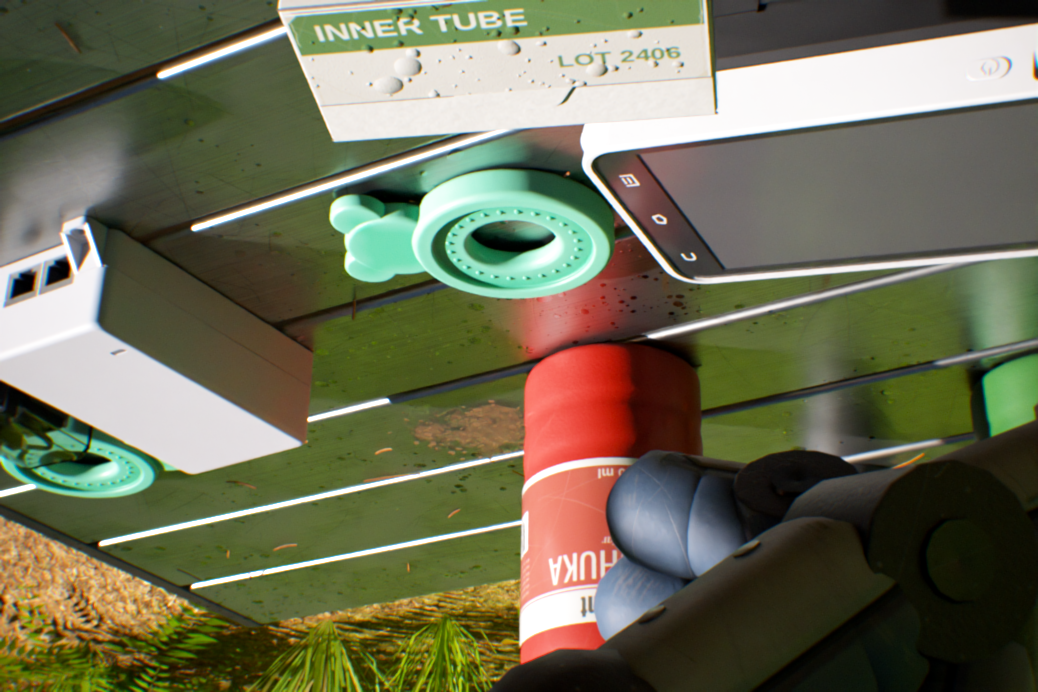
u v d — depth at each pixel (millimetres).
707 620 108
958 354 654
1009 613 114
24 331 579
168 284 594
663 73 337
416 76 340
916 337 641
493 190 536
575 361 644
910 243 467
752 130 422
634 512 156
